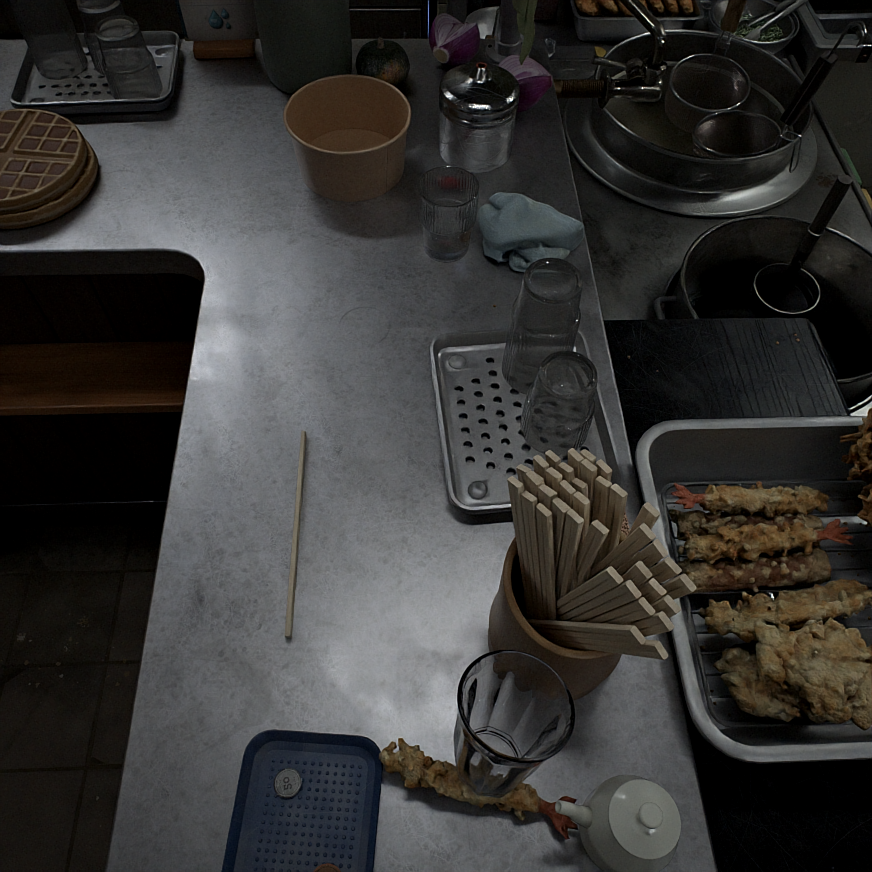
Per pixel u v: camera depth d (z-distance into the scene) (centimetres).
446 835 56.3
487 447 73.7
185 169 95.6
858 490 77.2
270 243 88.9
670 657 63.8
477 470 72.2
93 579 167.2
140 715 60.4
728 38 146.6
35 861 138.1
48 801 143.4
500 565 67.9
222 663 62.7
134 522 173.4
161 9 197.2
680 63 149.3
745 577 67.6
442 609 65.6
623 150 136.0
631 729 60.6
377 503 71.0
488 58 109.9
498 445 73.8
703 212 133.2
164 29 201.5
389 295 85.0
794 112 127.7
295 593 66.1
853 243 120.6
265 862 54.9
